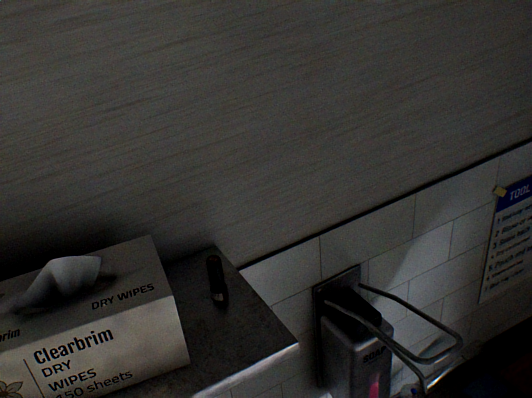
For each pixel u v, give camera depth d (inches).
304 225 26.69
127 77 19.15
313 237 27.04
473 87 27.50
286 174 24.60
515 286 39.07
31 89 17.88
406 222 29.80
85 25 17.69
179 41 19.38
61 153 19.37
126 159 20.64
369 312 27.80
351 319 27.61
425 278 33.28
